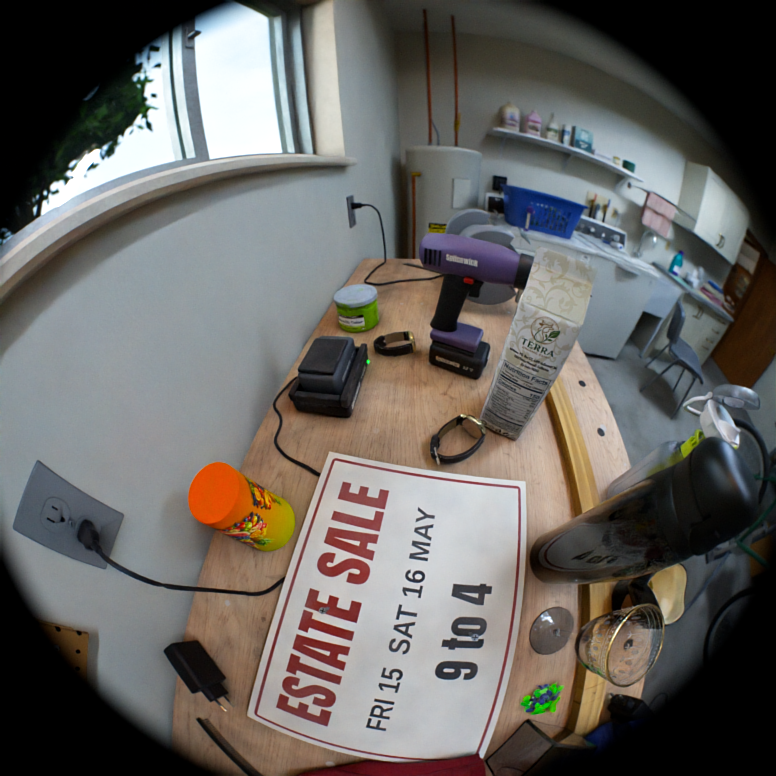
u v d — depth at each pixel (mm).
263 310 387
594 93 523
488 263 285
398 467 322
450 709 114
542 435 351
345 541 259
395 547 253
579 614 169
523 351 247
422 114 1145
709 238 705
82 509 94
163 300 192
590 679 91
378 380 446
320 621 194
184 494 238
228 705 97
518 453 335
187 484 245
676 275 1224
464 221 626
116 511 133
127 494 154
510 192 1117
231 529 187
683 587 90
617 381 1548
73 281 83
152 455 194
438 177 1170
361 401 416
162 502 200
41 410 67
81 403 109
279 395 428
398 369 462
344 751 71
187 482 245
